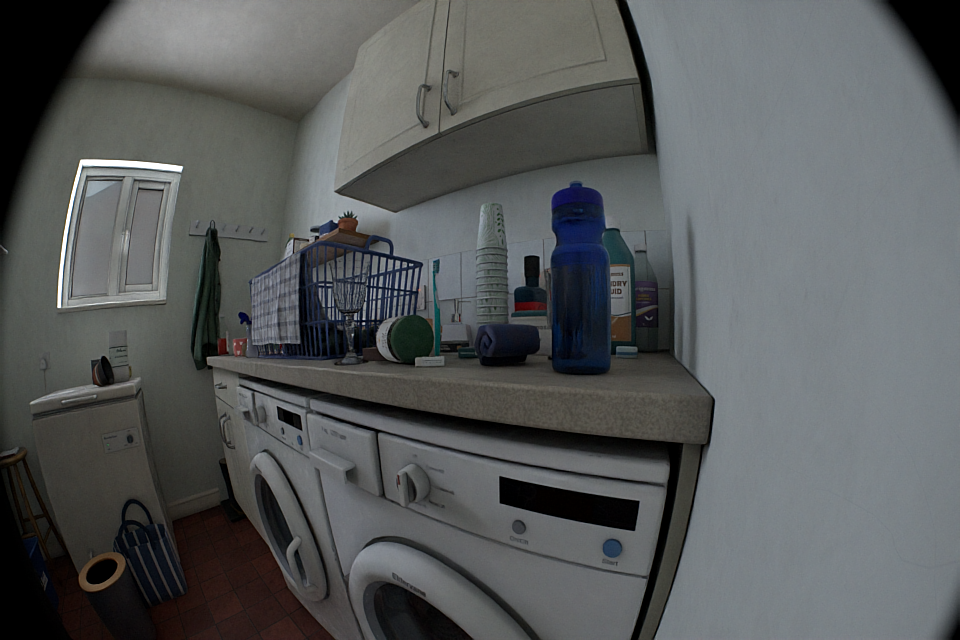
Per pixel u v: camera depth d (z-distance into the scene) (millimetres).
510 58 529
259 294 725
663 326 736
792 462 71
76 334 504
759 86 60
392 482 411
